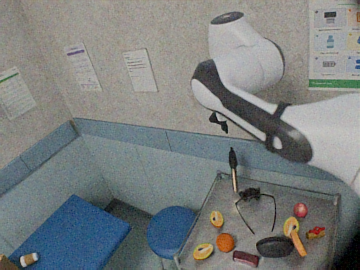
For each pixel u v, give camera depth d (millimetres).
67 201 1559
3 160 1322
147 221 1906
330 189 774
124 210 2091
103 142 1653
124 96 1214
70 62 1336
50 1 1148
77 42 1201
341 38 524
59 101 1620
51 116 1576
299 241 573
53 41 1331
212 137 974
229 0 659
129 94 1180
